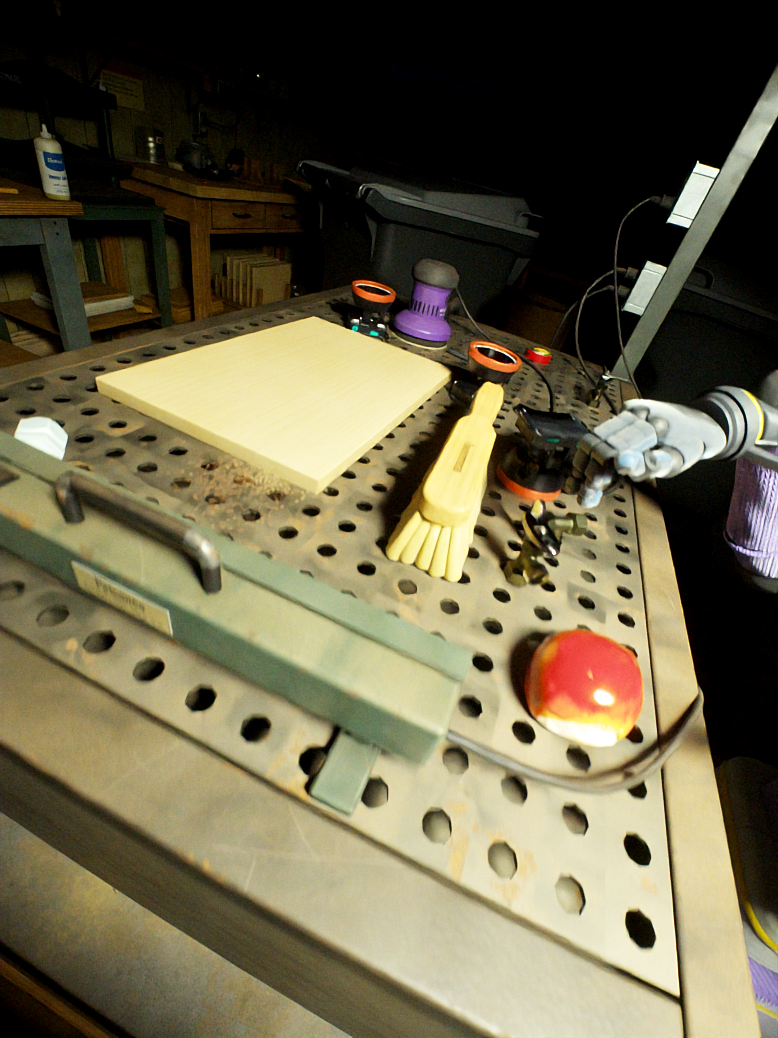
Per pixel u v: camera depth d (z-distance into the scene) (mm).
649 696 347
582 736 291
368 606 257
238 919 295
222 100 2512
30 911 735
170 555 254
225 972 738
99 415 465
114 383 485
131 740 239
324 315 921
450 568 383
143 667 322
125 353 587
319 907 204
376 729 229
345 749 254
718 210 854
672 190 4845
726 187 831
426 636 250
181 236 2657
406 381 688
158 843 210
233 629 229
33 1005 568
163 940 750
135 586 238
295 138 3190
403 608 359
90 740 234
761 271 3831
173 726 292
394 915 208
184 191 1833
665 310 975
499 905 258
